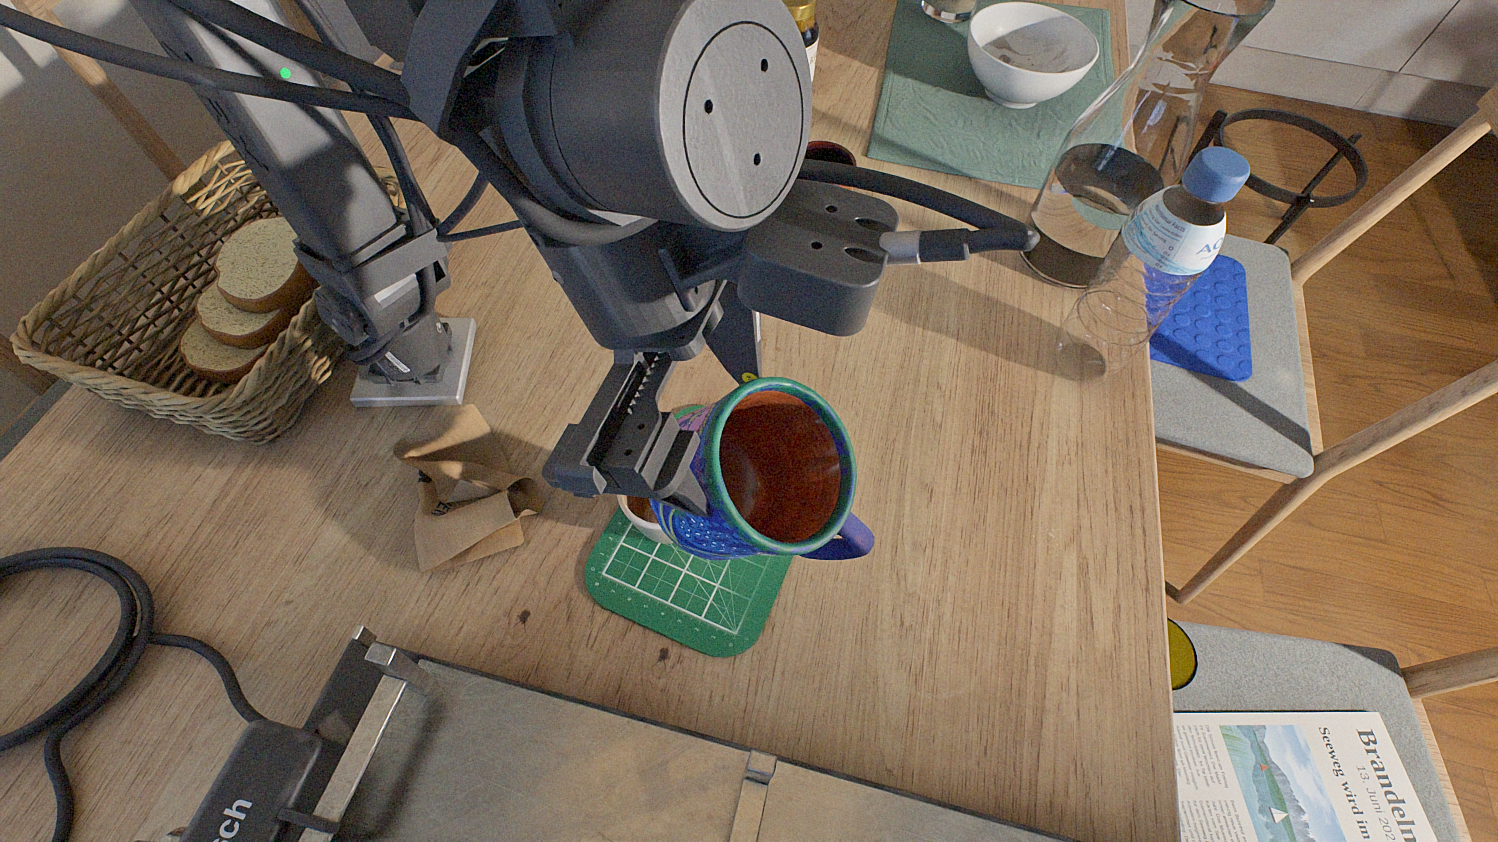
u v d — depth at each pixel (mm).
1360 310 1717
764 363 619
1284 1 1931
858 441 581
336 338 575
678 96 173
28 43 1013
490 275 659
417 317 514
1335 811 707
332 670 470
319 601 494
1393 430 857
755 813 376
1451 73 1970
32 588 490
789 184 214
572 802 412
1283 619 1298
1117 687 486
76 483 533
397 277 469
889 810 417
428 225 467
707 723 462
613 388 279
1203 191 463
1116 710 477
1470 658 742
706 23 174
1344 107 2164
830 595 511
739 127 192
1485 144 2094
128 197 1200
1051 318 660
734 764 427
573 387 597
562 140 197
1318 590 1331
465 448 543
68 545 507
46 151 1066
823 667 484
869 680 481
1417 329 1692
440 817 406
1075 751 463
